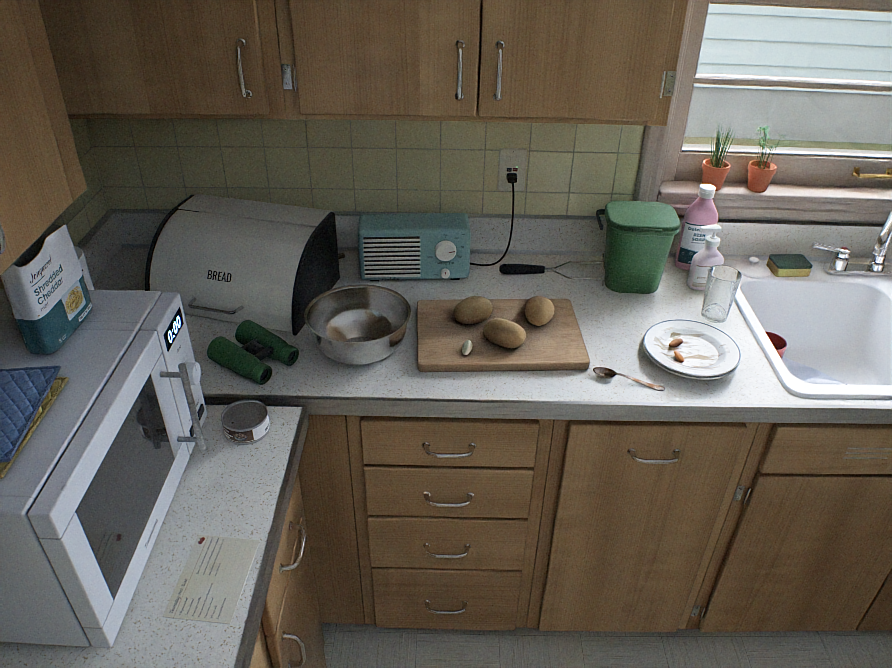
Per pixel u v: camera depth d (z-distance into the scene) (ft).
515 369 4.971
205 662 3.209
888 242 5.916
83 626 3.103
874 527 5.433
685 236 5.987
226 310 5.364
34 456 2.930
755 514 5.358
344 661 6.394
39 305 3.344
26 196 3.124
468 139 5.858
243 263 5.287
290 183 6.100
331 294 5.203
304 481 5.322
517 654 6.469
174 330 3.925
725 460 5.042
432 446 5.007
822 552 5.605
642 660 6.421
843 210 6.098
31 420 3.015
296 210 5.633
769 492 5.221
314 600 5.276
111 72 4.485
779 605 6.005
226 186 6.125
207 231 5.443
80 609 3.029
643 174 5.940
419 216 5.854
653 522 5.419
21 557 2.837
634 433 4.908
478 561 5.710
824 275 6.067
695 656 6.450
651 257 5.602
